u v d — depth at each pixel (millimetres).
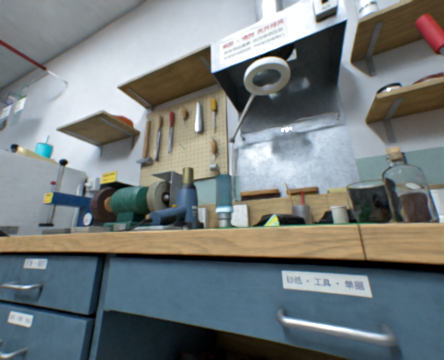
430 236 219
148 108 1397
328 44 864
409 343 222
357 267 255
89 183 1382
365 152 766
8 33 2091
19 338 495
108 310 427
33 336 477
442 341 213
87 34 2079
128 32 1789
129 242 399
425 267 533
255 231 299
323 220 520
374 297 242
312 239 264
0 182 1068
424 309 223
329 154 814
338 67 805
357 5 789
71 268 484
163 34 1550
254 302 295
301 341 260
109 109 1606
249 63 950
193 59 1012
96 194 897
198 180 1062
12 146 1247
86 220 1132
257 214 823
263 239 291
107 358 432
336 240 253
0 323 542
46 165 1252
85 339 417
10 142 2265
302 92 933
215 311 315
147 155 1253
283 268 290
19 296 540
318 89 904
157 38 1571
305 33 666
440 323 217
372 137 770
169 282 363
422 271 232
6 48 2249
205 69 1074
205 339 760
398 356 223
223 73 933
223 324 305
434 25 397
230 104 1101
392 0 874
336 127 830
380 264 570
